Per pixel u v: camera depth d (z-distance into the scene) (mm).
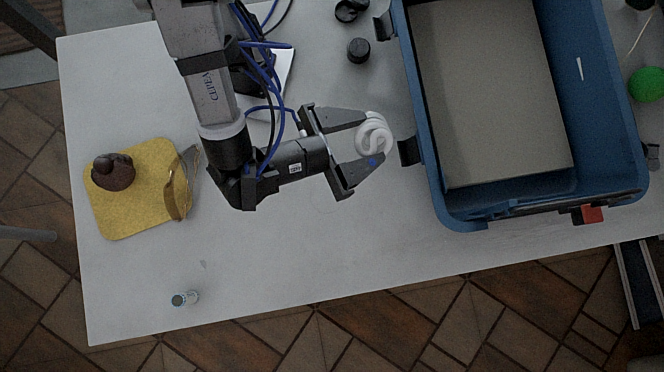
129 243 809
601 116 751
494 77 826
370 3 880
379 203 823
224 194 575
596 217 669
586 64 766
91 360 1447
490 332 1470
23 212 1515
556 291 1491
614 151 735
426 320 1474
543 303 1485
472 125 812
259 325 1467
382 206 822
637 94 820
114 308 792
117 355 1450
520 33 839
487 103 819
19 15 980
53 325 1462
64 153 1546
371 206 822
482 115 815
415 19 842
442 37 837
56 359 1447
